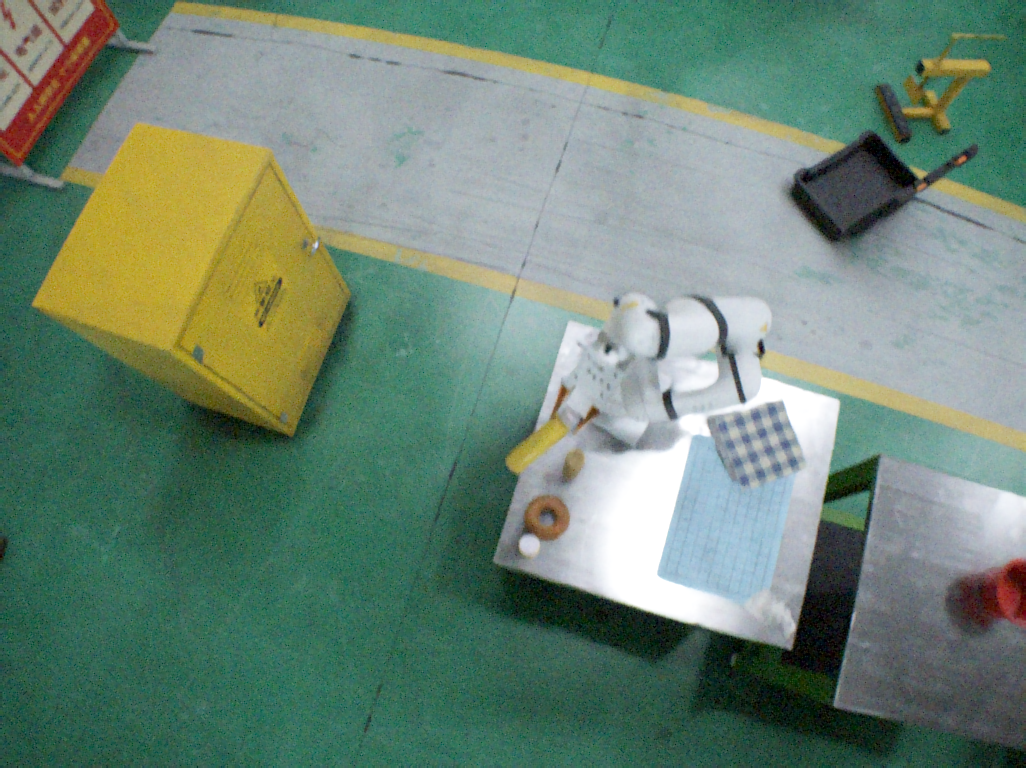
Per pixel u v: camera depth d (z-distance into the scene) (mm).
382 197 2650
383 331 2473
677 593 1416
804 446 1508
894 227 2588
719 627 1392
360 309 2502
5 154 2499
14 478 2320
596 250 2561
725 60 2857
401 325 2479
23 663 2112
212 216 1546
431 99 2799
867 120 2756
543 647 2134
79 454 2347
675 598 1413
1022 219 2603
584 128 2739
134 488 2306
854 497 2260
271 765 2022
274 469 2323
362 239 2592
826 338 2442
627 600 1414
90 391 2422
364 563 2223
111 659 2122
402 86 2826
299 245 1936
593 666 2113
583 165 2681
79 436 2368
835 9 2972
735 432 1513
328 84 2842
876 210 2220
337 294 2337
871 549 1433
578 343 1167
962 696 1326
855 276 2520
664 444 1516
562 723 2060
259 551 2237
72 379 2439
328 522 2265
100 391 2421
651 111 2765
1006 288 2502
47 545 2243
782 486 1479
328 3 3006
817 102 2785
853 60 2867
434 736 2052
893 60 2872
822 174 2645
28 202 2704
